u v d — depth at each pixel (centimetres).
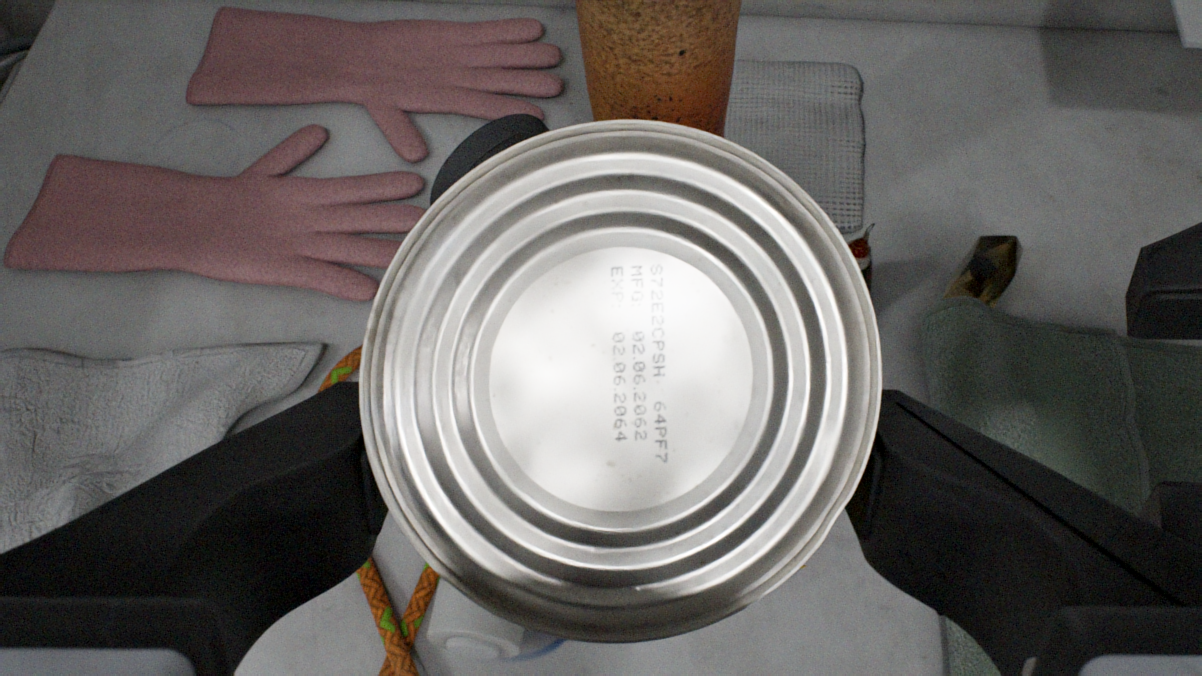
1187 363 55.7
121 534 9.8
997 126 65.9
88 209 64.2
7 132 69.2
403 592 51.9
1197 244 13.9
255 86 68.7
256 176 65.1
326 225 62.9
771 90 67.1
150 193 64.3
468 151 52.6
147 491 10.7
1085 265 60.2
